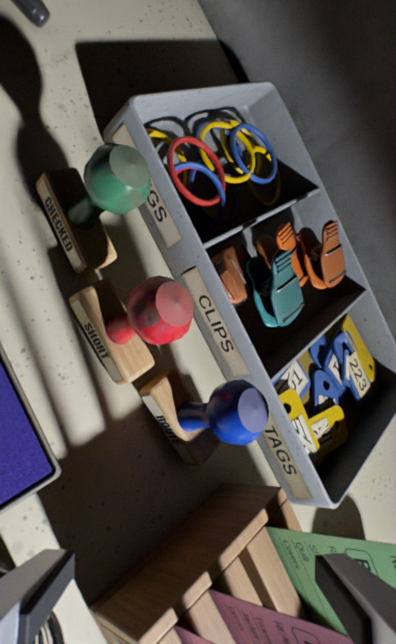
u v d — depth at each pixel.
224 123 0.345
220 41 0.407
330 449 0.341
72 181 0.249
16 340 0.230
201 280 0.285
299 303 0.314
